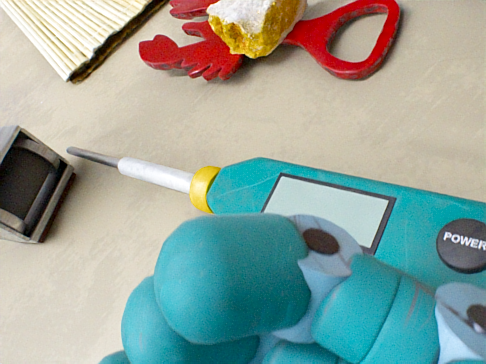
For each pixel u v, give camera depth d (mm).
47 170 250
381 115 192
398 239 138
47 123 313
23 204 235
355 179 157
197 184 189
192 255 69
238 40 232
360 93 204
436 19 207
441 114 180
